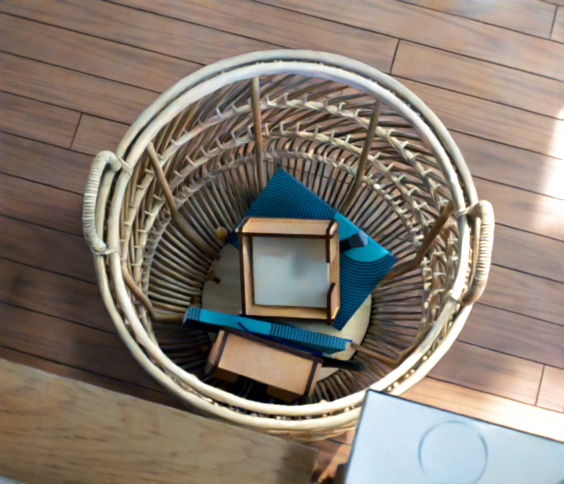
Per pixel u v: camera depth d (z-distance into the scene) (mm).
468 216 1035
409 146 1164
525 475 665
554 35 1535
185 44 1527
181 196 1366
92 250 1004
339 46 1528
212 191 1475
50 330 1428
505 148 1494
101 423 710
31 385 716
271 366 1264
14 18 1535
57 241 1457
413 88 1514
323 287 1365
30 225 1462
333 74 1061
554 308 1440
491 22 1539
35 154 1486
